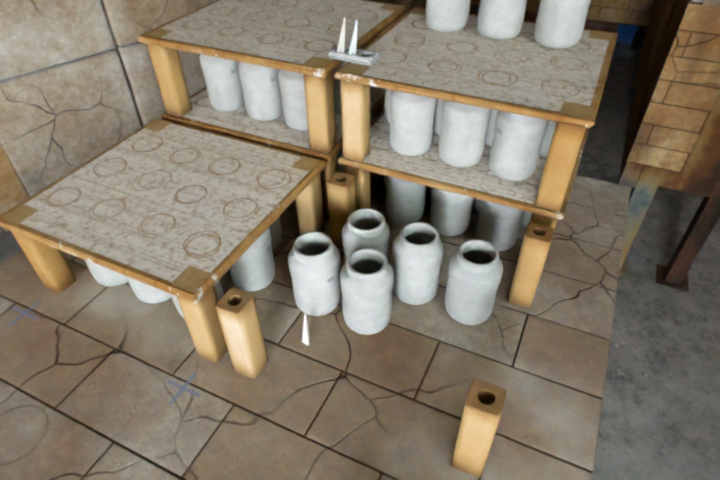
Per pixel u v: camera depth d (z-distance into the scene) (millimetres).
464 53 868
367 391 746
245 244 753
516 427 701
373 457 672
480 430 580
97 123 1336
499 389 577
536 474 653
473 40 913
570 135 717
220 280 921
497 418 554
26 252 847
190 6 1366
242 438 694
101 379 767
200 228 778
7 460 675
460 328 832
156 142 973
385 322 812
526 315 853
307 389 750
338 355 795
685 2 1320
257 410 725
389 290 768
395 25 978
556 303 870
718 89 1339
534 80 784
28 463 671
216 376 769
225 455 677
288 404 732
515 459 668
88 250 744
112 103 1340
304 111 964
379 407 727
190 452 680
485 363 780
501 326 834
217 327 756
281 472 659
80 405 735
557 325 834
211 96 1041
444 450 678
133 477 656
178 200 833
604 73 801
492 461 667
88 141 1342
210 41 925
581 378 759
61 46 1194
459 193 850
